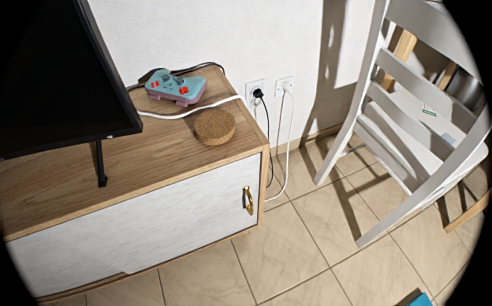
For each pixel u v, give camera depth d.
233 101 0.566
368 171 1.144
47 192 0.414
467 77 1.222
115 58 0.566
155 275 0.870
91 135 0.414
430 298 0.742
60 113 0.361
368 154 1.214
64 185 0.424
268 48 0.733
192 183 0.481
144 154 0.467
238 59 0.721
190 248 0.757
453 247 0.857
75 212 0.387
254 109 0.917
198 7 0.558
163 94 0.563
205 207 0.583
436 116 0.738
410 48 0.847
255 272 0.869
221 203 0.603
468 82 1.228
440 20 0.343
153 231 0.569
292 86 0.894
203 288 0.838
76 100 0.350
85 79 0.326
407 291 0.777
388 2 0.450
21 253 0.444
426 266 0.827
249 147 0.467
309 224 0.983
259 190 0.630
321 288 0.818
